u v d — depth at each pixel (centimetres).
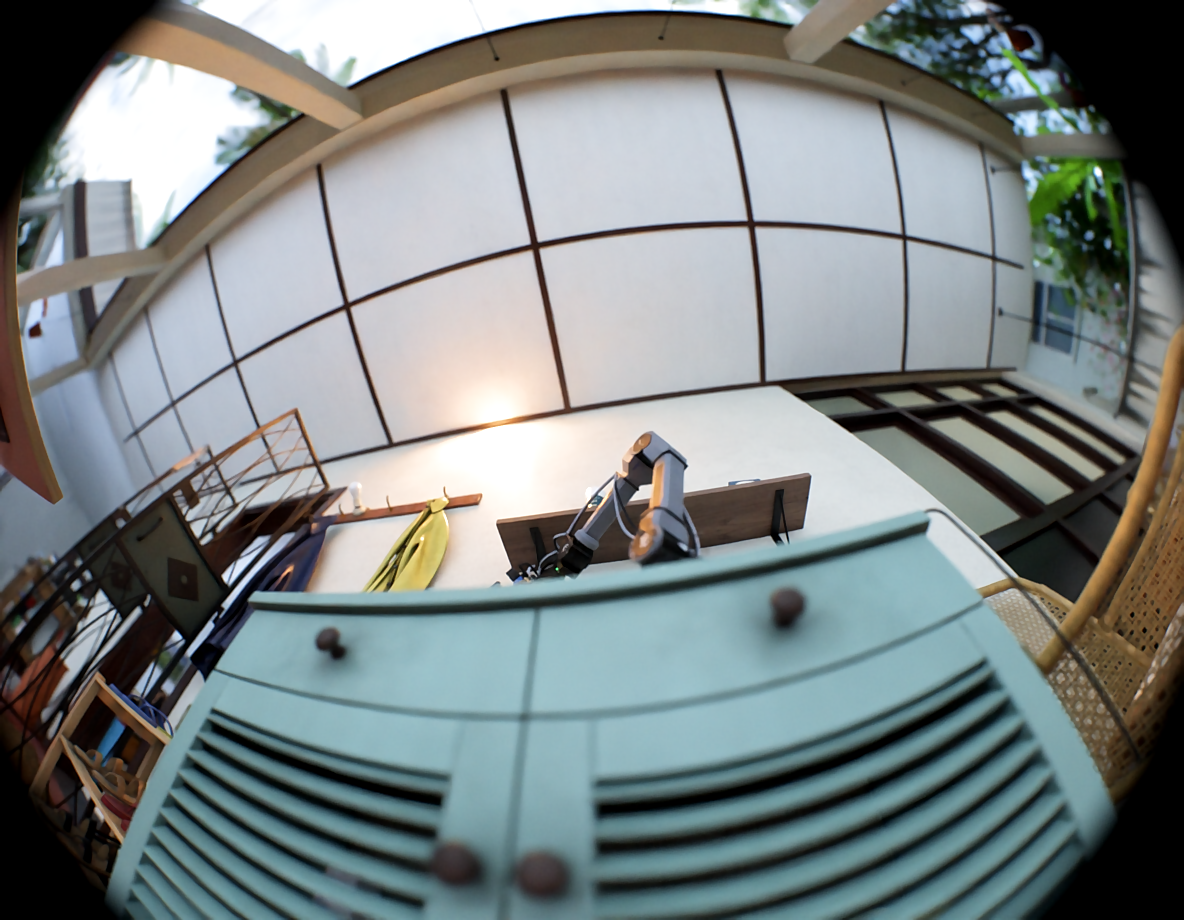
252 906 8.2
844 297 180.7
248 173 120.9
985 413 158.9
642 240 174.9
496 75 114.8
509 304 193.1
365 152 142.3
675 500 60.1
